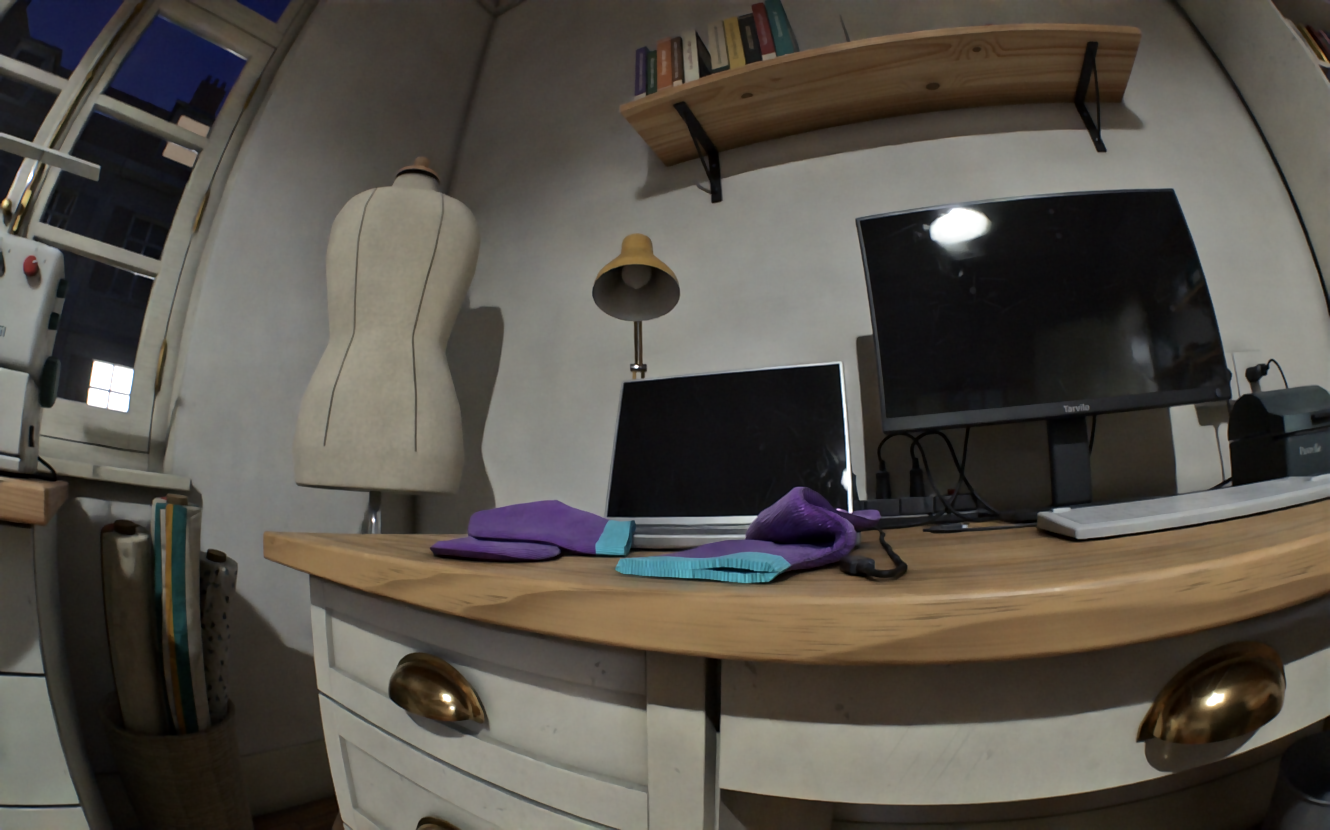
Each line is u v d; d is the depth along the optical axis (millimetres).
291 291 1026
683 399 708
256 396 941
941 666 188
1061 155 713
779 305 955
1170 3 518
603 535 392
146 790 368
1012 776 160
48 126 398
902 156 872
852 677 206
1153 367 451
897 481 814
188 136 789
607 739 264
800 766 207
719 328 1005
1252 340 491
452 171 1528
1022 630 141
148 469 763
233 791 512
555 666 277
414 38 1314
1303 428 252
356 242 848
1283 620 99
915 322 627
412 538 492
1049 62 618
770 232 983
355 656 384
